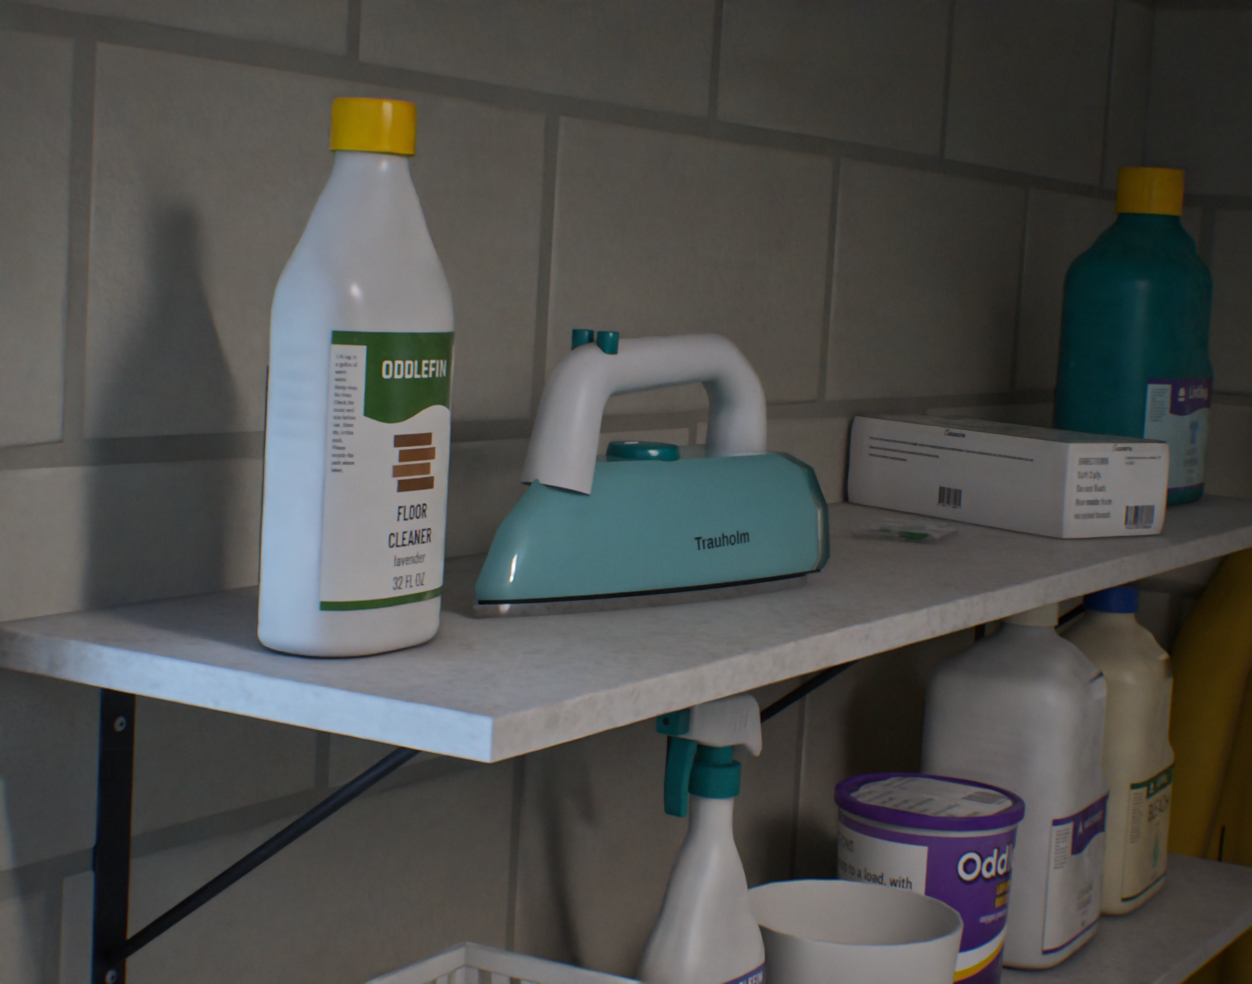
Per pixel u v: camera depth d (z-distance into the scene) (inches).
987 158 79.47
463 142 52.43
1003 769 67.67
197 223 44.95
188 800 46.36
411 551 40.44
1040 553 61.10
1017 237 82.71
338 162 39.95
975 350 80.29
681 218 61.39
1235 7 91.57
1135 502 66.40
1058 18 84.08
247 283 46.41
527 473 46.50
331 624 39.28
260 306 46.83
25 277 41.09
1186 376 76.02
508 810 56.85
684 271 61.80
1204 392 77.75
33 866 42.83
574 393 46.47
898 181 73.26
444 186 51.96
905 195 73.84
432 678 38.31
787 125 66.23
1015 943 67.82
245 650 39.92
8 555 41.41
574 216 56.75
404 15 50.00
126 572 44.13
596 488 47.01
